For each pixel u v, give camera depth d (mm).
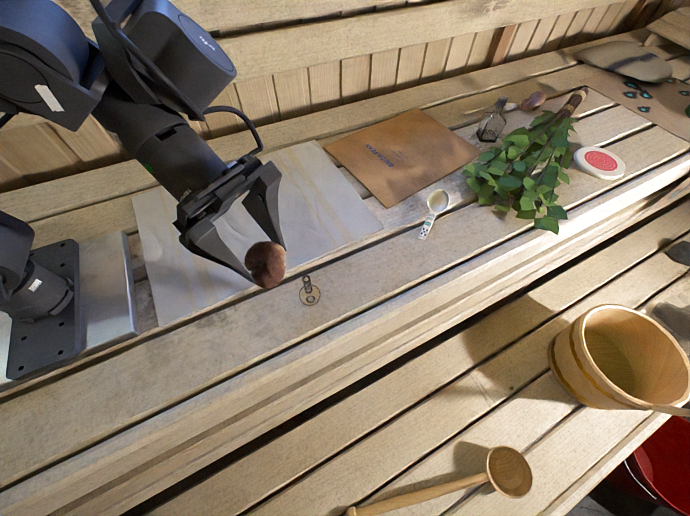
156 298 434
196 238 238
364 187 584
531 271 760
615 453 728
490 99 785
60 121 217
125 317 402
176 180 261
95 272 438
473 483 650
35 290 362
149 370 382
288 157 616
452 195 579
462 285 500
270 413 547
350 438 726
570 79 862
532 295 963
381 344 573
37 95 201
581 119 772
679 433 1035
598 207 576
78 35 227
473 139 684
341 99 790
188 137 264
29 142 547
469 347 861
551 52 961
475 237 522
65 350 366
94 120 571
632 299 967
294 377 431
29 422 346
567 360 756
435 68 857
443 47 817
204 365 388
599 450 729
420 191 582
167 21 210
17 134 531
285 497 660
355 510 634
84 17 435
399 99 770
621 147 685
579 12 962
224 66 245
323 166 610
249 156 280
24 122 489
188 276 456
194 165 262
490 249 527
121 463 351
